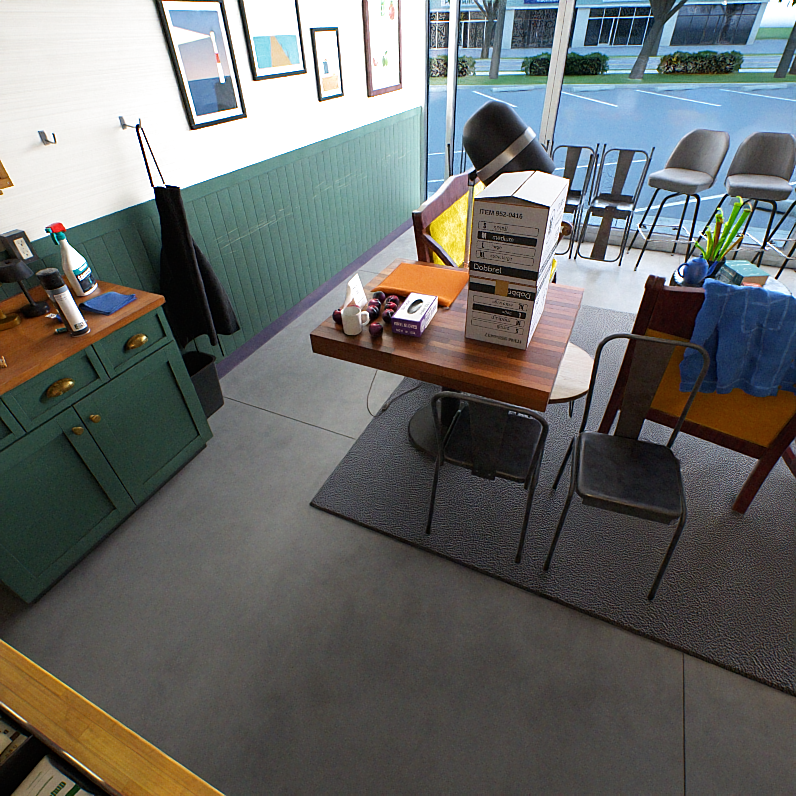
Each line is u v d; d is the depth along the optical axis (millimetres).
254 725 1488
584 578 1844
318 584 1858
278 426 2595
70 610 1794
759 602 1755
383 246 4596
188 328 2618
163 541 2027
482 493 2185
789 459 2211
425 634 1698
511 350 1791
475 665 1614
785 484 2193
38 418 1594
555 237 1741
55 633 1727
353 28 3300
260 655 1653
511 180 1649
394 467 2323
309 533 2045
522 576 1856
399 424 2571
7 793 529
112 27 1880
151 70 2068
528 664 1613
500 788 1354
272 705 1530
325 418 2640
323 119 3251
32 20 1641
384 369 1856
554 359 1738
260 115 2714
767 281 2823
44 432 1624
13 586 1662
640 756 1406
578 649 1648
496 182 1663
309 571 1903
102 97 1912
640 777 1368
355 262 4168
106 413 1833
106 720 595
